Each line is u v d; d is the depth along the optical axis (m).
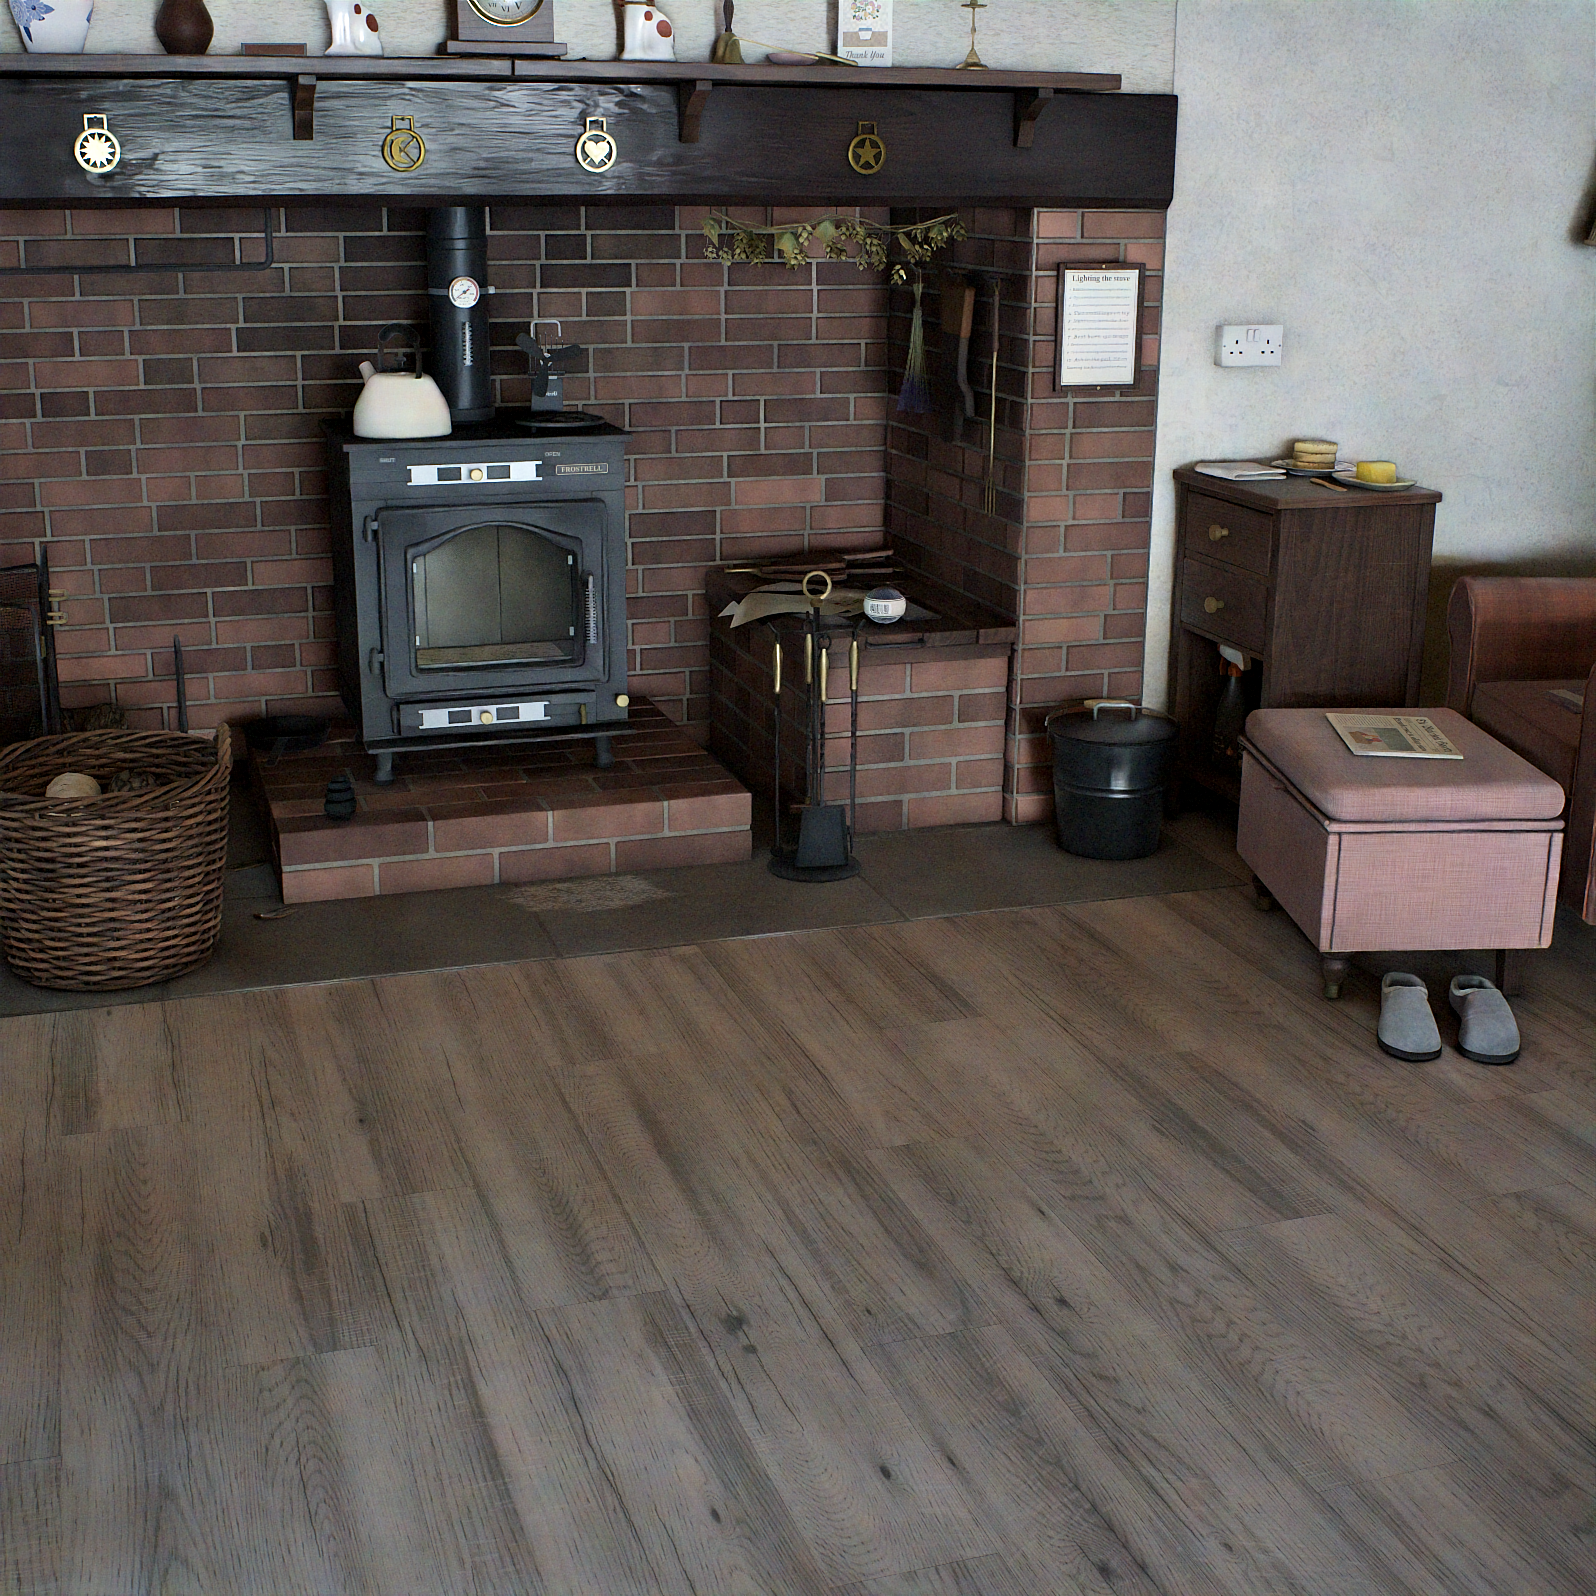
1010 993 3.769
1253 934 4.070
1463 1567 2.205
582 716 4.475
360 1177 3.058
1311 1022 3.648
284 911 4.118
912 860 4.477
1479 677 4.250
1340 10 4.434
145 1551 2.214
